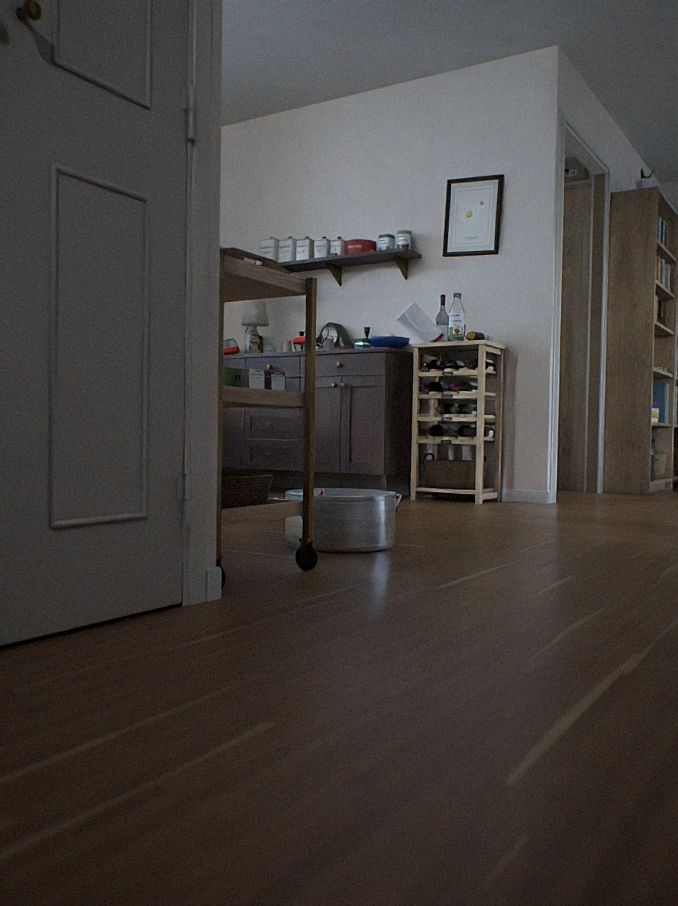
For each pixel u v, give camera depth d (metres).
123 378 1.545
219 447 1.839
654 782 0.868
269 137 5.445
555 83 4.412
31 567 1.383
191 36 1.671
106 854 0.703
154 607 1.633
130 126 1.540
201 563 1.740
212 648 1.375
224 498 1.977
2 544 1.334
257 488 2.081
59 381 1.420
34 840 0.724
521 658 1.345
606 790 0.847
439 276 4.798
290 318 5.379
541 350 4.478
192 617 1.601
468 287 4.702
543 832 0.755
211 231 1.741
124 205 1.534
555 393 4.508
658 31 4.237
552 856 0.712
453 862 0.699
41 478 1.394
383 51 4.509
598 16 4.096
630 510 4.138
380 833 0.748
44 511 1.402
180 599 1.696
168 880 0.664
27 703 1.085
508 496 4.585
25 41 1.342
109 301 1.510
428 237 4.832
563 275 5.555
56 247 1.401
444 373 4.454
